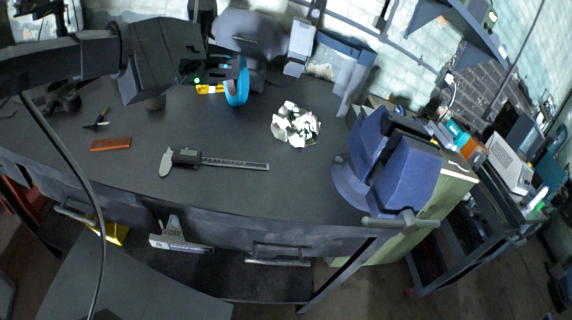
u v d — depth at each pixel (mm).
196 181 336
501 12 673
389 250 1118
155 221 350
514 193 965
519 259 1941
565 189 2377
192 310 308
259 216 334
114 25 106
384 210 312
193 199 310
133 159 311
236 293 776
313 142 519
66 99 283
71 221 606
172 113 434
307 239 420
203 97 520
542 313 1244
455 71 926
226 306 338
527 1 586
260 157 432
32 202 515
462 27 675
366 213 417
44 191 261
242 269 860
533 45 754
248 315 898
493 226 705
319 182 438
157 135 372
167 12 651
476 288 1387
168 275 710
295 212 364
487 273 1564
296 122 518
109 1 538
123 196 290
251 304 942
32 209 470
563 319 1162
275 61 861
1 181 249
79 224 626
